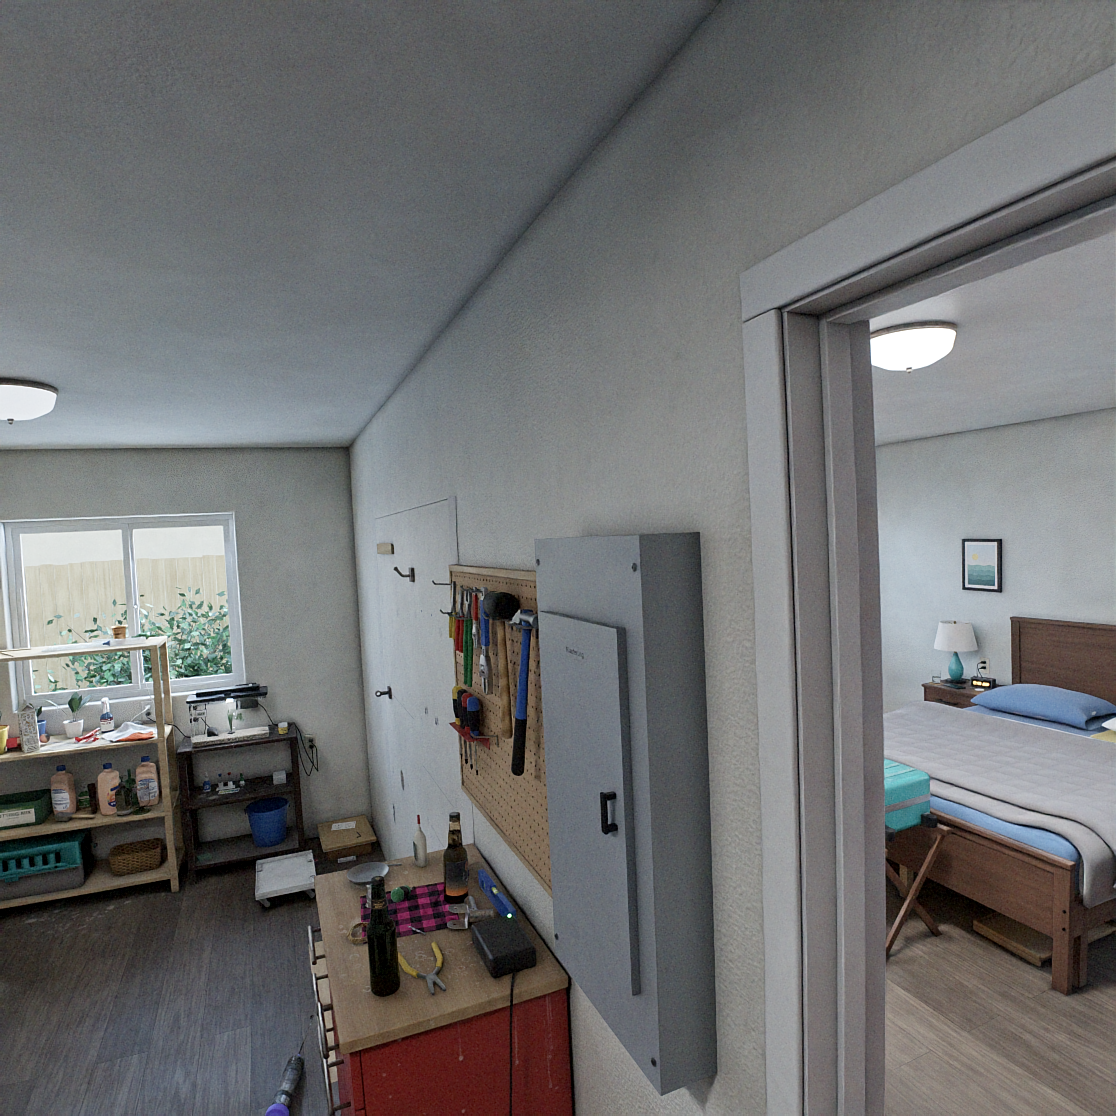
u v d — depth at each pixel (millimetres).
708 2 778
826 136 649
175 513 3970
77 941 3164
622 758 901
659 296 942
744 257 774
